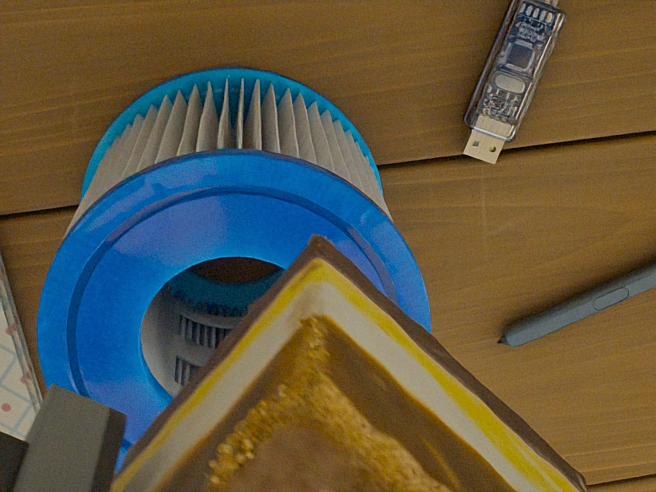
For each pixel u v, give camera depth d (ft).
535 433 0.351
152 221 0.867
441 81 1.170
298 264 0.322
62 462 0.255
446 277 1.264
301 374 0.222
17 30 1.105
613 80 1.188
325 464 0.216
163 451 0.290
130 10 1.108
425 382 0.282
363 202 0.878
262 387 0.240
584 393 1.346
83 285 0.892
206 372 0.327
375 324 0.291
